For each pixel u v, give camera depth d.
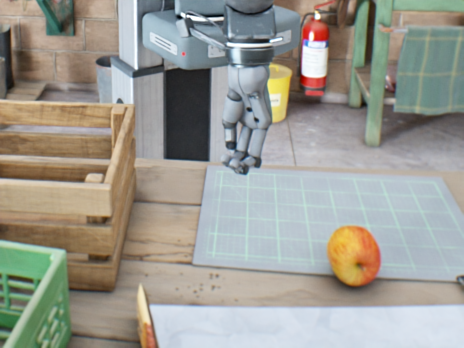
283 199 1.025
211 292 0.803
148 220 0.975
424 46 2.626
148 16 1.258
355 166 2.668
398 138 2.930
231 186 1.071
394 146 2.847
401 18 3.226
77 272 0.798
